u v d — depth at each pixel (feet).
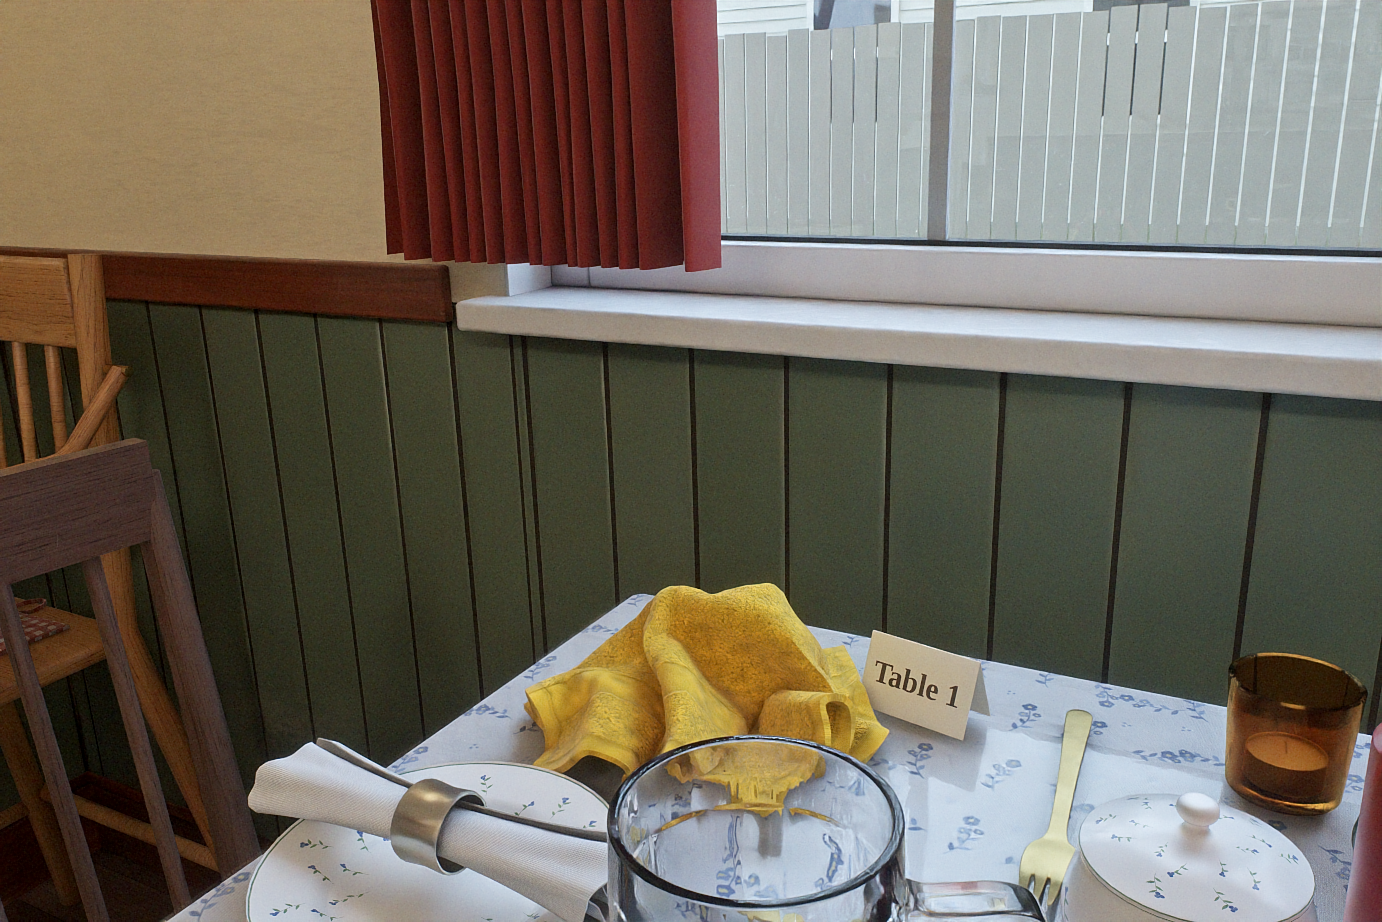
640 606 2.798
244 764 5.289
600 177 3.175
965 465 3.228
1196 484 2.943
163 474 5.010
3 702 3.868
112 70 4.480
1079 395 3.025
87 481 2.725
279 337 4.432
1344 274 2.873
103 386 3.924
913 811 1.946
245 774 5.307
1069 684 2.357
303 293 4.218
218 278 4.417
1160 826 1.435
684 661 2.062
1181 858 1.377
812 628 2.651
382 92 3.633
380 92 3.628
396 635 4.556
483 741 2.208
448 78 3.357
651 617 2.152
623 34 3.051
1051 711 2.254
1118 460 3.024
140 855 5.875
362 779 1.780
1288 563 2.886
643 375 3.670
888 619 3.476
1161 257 3.069
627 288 3.902
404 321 4.098
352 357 4.266
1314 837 1.845
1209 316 3.049
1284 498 2.850
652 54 3.065
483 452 4.084
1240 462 2.878
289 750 5.097
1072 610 3.189
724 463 3.609
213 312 4.574
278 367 4.479
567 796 1.891
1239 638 2.997
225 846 3.055
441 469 4.202
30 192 4.929
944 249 3.353
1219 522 2.940
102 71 4.509
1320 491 2.806
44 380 5.245
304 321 4.343
